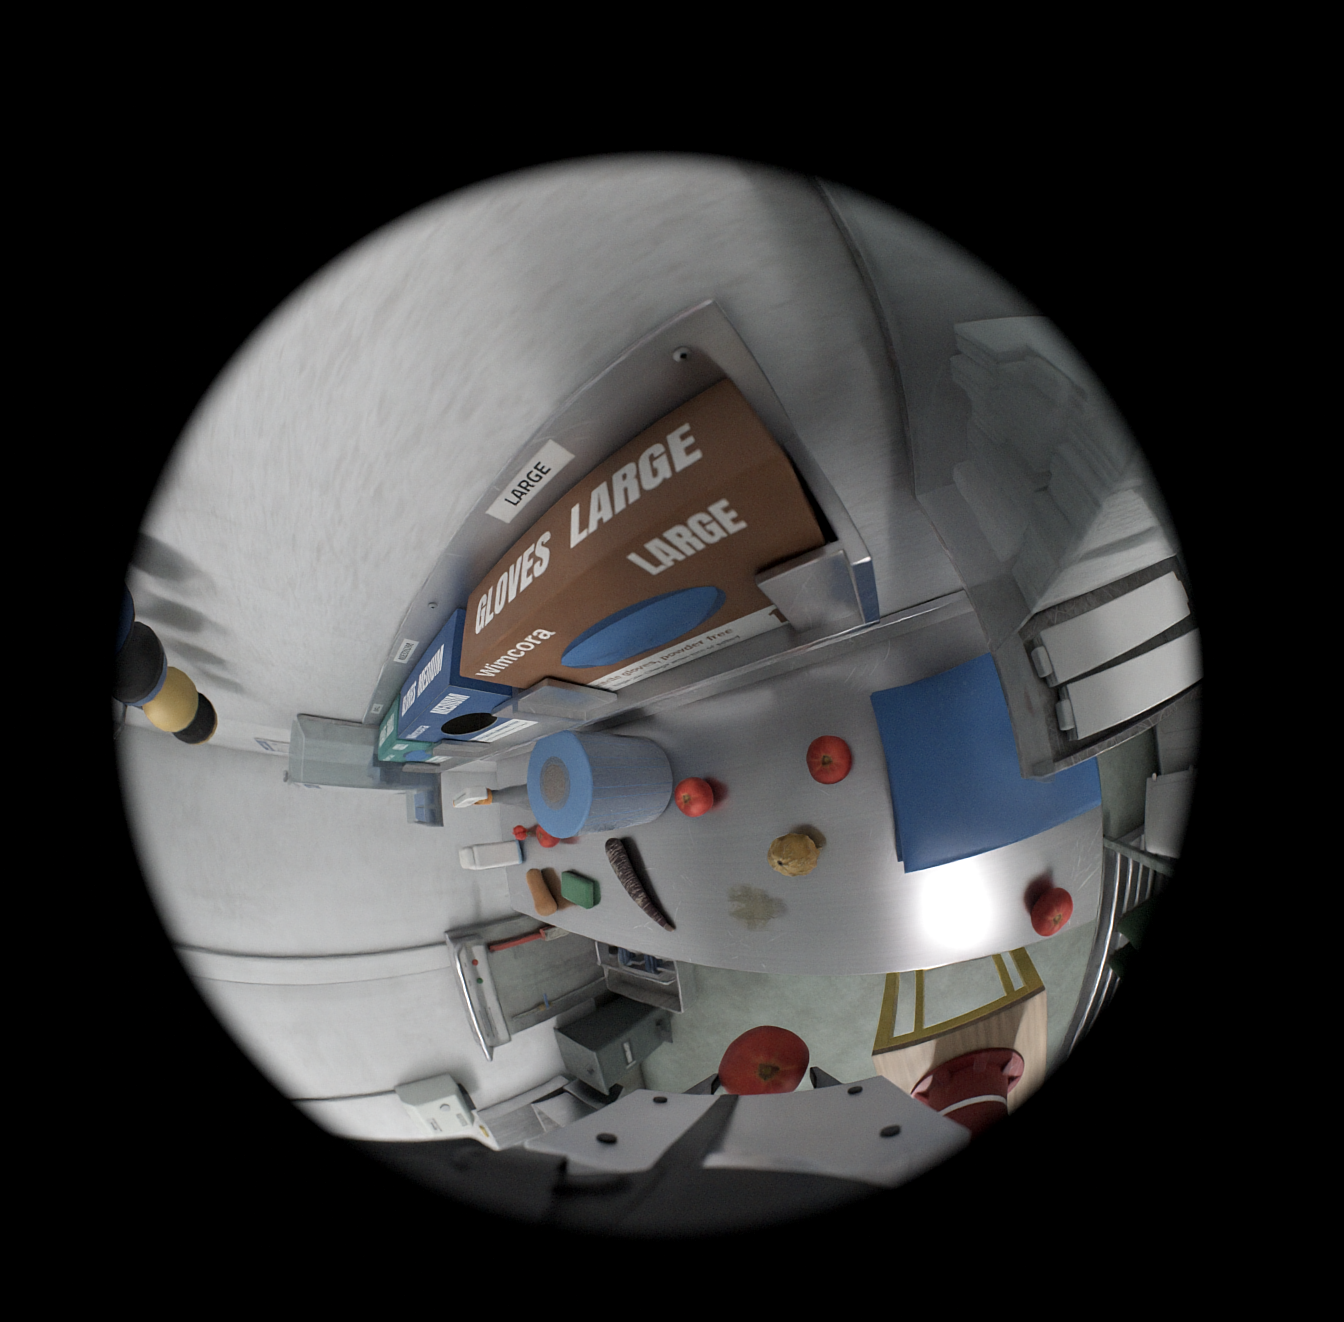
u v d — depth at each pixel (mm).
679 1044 1273
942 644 353
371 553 165
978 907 256
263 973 323
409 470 121
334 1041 390
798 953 398
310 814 748
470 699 248
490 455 131
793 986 1048
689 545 120
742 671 478
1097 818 160
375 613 227
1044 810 199
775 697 502
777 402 112
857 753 413
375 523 144
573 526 141
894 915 330
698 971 1331
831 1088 62
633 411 116
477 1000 883
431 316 52
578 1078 995
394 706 382
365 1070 400
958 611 327
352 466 102
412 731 317
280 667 248
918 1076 190
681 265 54
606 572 130
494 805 1412
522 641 174
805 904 413
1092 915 118
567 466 140
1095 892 128
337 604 197
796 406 121
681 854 558
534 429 124
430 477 131
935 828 287
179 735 125
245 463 55
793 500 99
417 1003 761
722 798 530
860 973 332
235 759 534
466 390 93
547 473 141
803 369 99
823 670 460
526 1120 667
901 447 135
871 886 362
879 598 322
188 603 90
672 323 75
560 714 274
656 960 1335
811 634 186
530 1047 1002
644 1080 1324
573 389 107
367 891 830
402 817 1055
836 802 419
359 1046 458
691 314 71
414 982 802
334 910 691
